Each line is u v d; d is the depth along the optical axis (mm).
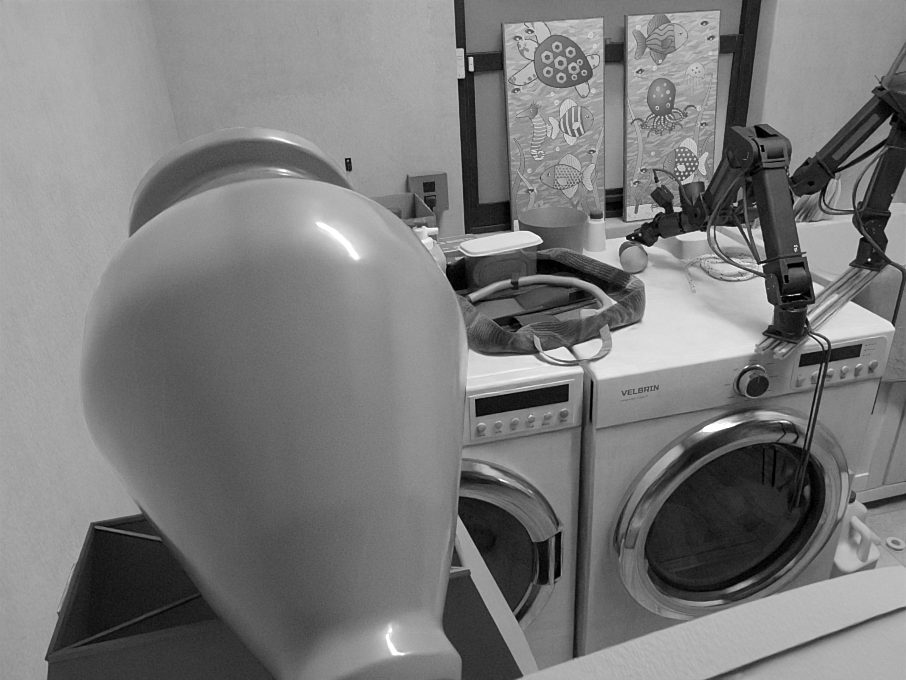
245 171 362
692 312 1586
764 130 1435
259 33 1768
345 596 236
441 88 1924
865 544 1813
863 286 1645
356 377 261
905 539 2157
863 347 1483
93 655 307
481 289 1663
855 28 2114
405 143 1966
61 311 822
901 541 2126
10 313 684
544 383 1376
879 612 128
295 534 239
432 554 259
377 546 243
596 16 2054
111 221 1090
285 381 253
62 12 988
